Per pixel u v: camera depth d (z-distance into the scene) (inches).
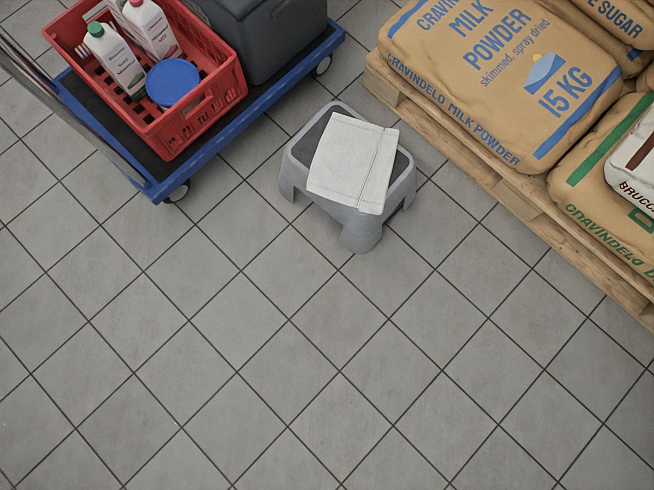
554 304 49.37
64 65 56.55
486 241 51.10
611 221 41.14
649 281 42.92
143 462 45.34
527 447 45.79
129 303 49.25
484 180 52.00
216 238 51.09
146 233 51.21
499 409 46.68
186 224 51.49
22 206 51.96
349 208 42.95
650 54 46.33
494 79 43.82
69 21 43.45
